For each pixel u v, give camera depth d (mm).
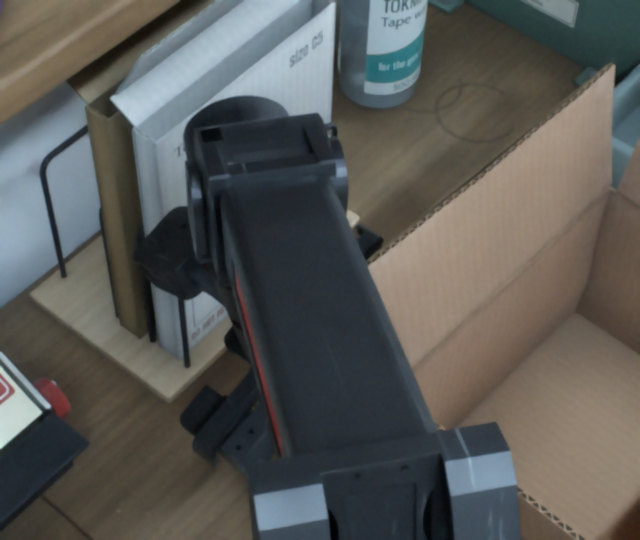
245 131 590
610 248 916
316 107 910
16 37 517
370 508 416
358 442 419
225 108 682
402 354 460
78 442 826
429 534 446
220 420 729
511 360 931
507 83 1156
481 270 792
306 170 565
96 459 899
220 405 747
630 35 1114
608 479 895
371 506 416
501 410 929
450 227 744
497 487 404
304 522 394
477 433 414
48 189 912
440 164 1090
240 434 730
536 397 937
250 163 567
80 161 1003
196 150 612
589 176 850
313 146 576
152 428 916
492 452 406
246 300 502
